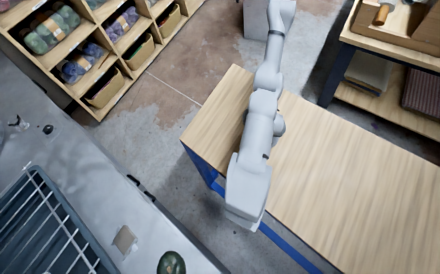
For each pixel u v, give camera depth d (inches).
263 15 74.62
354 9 48.44
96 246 24.24
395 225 24.92
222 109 36.83
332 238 25.29
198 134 35.17
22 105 43.33
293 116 33.98
